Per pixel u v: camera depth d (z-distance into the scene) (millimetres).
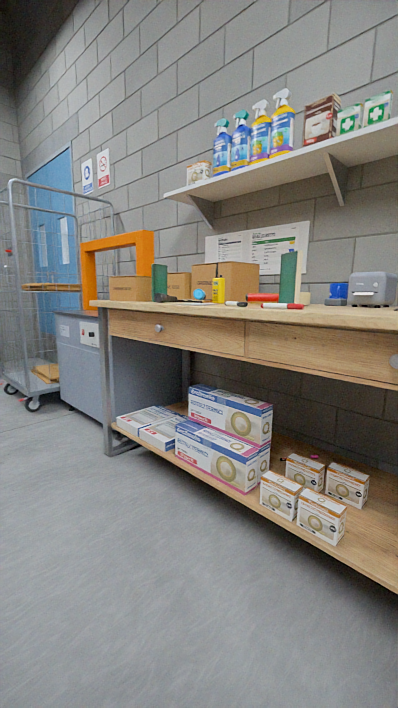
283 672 807
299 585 1048
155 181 2312
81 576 1072
